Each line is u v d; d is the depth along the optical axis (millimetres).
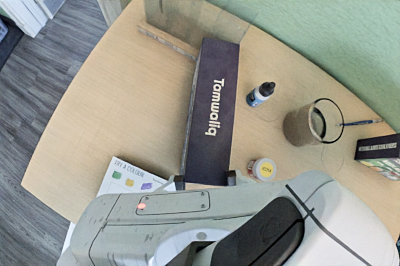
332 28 294
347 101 384
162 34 326
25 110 1132
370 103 397
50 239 1047
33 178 284
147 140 319
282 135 351
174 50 346
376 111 405
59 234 1062
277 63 370
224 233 105
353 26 263
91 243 112
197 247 67
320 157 356
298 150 351
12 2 832
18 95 1136
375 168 355
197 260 60
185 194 162
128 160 311
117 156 310
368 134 382
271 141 346
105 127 313
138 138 318
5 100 1115
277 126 351
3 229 990
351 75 363
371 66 309
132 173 295
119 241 114
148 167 314
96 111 314
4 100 1113
